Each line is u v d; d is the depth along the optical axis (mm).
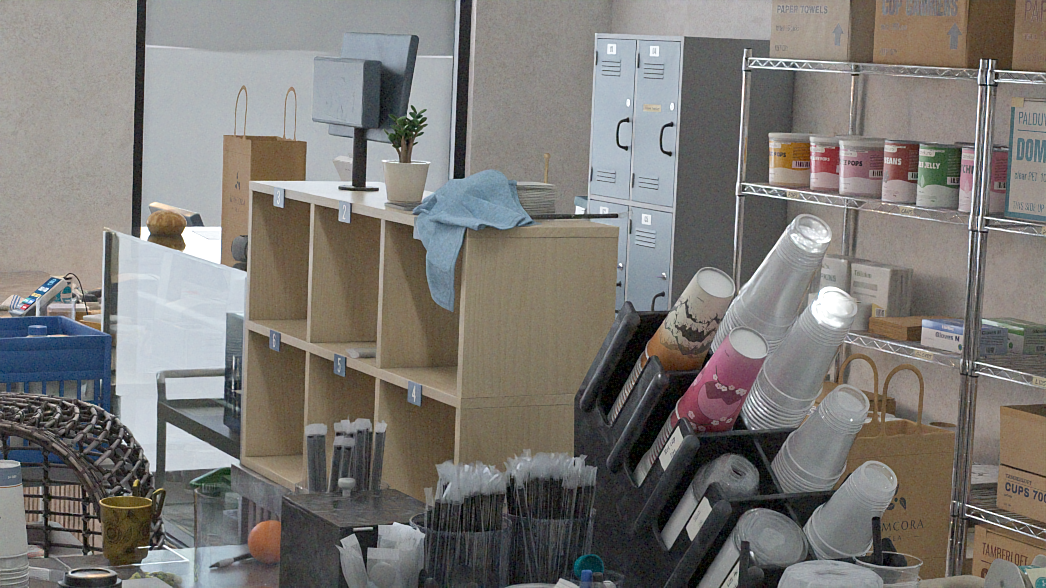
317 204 4182
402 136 4100
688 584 3248
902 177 6559
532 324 3699
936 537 3718
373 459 3972
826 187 6938
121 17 7939
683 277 7627
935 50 6386
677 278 7616
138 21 8011
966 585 3640
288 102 8361
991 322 6506
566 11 8765
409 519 3285
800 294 3259
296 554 3366
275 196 4361
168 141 8162
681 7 8398
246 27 8249
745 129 7198
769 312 3266
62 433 3991
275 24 8300
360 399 4290
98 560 3736
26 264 7887
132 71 7982
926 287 7115
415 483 4000
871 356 7379
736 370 3139
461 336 3649
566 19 8770
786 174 7099
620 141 7901
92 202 7971
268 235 4512
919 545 3702
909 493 3681
